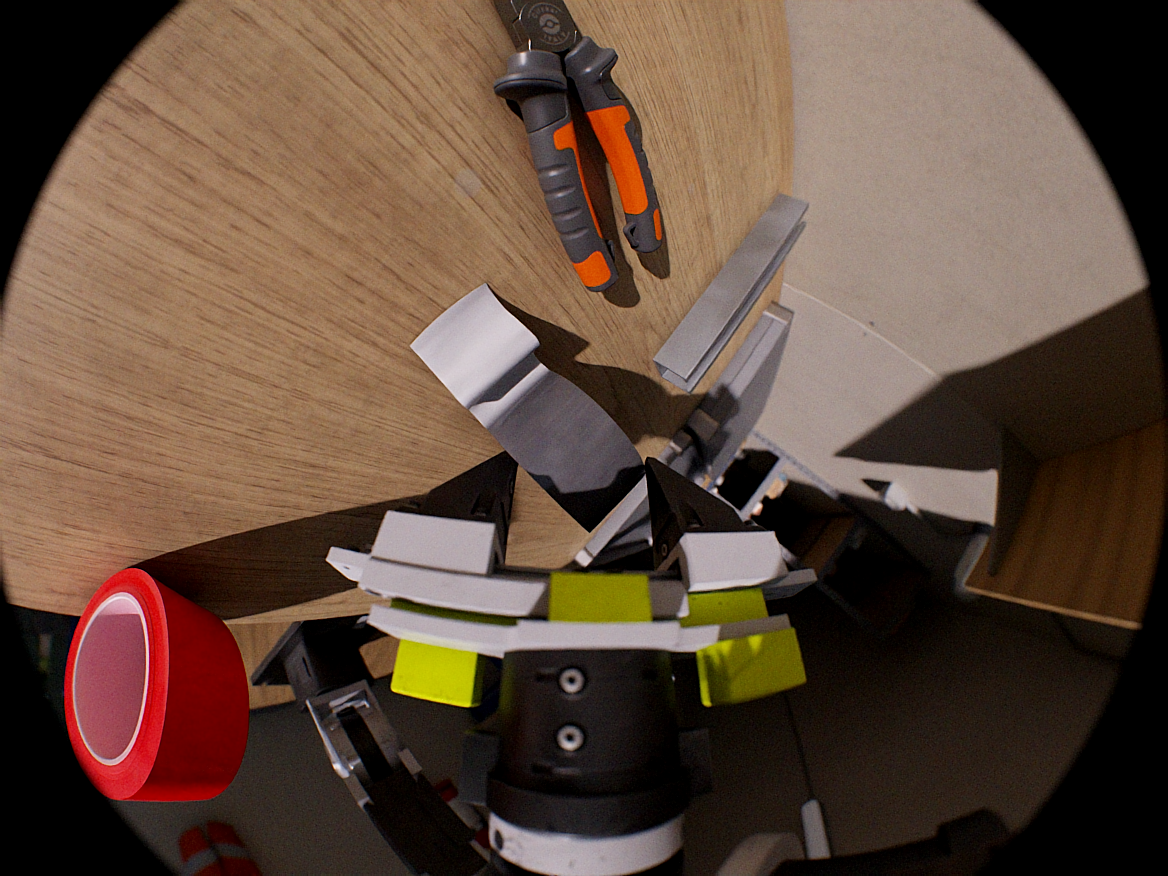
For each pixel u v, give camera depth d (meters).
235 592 0.111
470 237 0.119
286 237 0.068
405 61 0.051
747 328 0.474
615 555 0.714
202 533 0.086
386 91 0.056
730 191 0.218
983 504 0.368
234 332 0.070
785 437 1.169
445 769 1.034
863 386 0.538
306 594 0.157
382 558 0.089
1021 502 0.197
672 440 0.517
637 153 0.115
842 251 0.330
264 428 0.097
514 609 0.084
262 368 0.086
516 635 0.078
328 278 0.088
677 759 0.059
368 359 0.120
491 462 0.147
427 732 1.184
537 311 0.173
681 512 0.129
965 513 0.448
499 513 0.114
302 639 0.236
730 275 0.287
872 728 0.745
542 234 0.142
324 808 0.492
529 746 0.056
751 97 0.150
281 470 0.112
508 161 0.105
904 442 0.535
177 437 0.065
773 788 0.916
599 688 0.065
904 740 0.528
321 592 0.167
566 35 0.062
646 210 0.142
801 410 0.876
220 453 0.084
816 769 0.815
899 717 0.653
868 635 1.351
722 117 0.152
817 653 1.762
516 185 0.115
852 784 0.561
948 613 0.801
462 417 0.182
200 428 0.073
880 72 0.084
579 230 0.128
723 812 0.992
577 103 0.095
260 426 0.095
